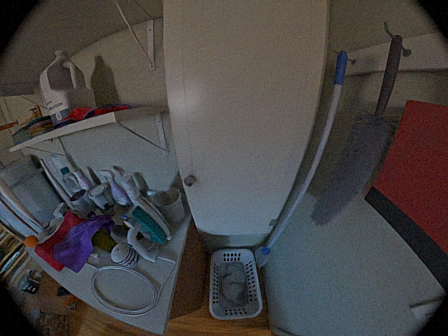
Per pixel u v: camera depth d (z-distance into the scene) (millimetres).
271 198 424
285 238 621
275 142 308
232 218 488
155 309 209
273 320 498
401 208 93
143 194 599
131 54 263
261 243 980
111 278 250
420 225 58
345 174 201
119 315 159
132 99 353
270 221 514
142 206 328
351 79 209
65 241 265
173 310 258
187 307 375
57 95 145
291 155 331
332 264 261
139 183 578
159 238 367
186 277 443
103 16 120
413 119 66
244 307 642
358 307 120
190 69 211
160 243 393
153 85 335
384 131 118
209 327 512
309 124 279
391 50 66
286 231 623
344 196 214
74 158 476
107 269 272
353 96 219
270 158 334
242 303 685
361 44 140
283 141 306
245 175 366
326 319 184
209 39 177
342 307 160
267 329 485
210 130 291
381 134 126
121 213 527
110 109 237
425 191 58
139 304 209
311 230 410
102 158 486
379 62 114
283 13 137
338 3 128
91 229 334
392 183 113
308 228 432
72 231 309
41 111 279
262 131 292
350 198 194
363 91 185
